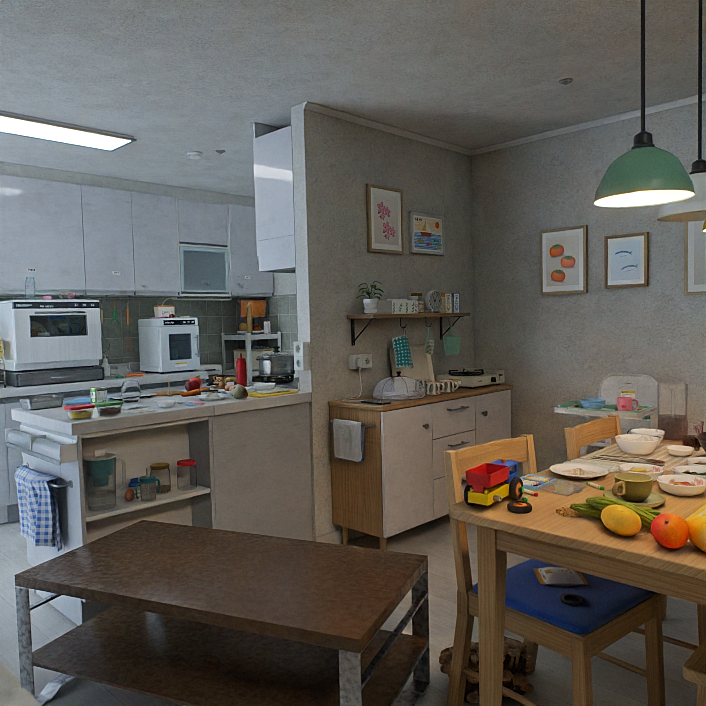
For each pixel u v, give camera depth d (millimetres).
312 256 3361
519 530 1518
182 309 5634
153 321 4872
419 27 2474
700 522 1312
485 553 1662
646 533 1439
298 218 3371
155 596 1875
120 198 4860
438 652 2372
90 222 4703
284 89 3099
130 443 2884
